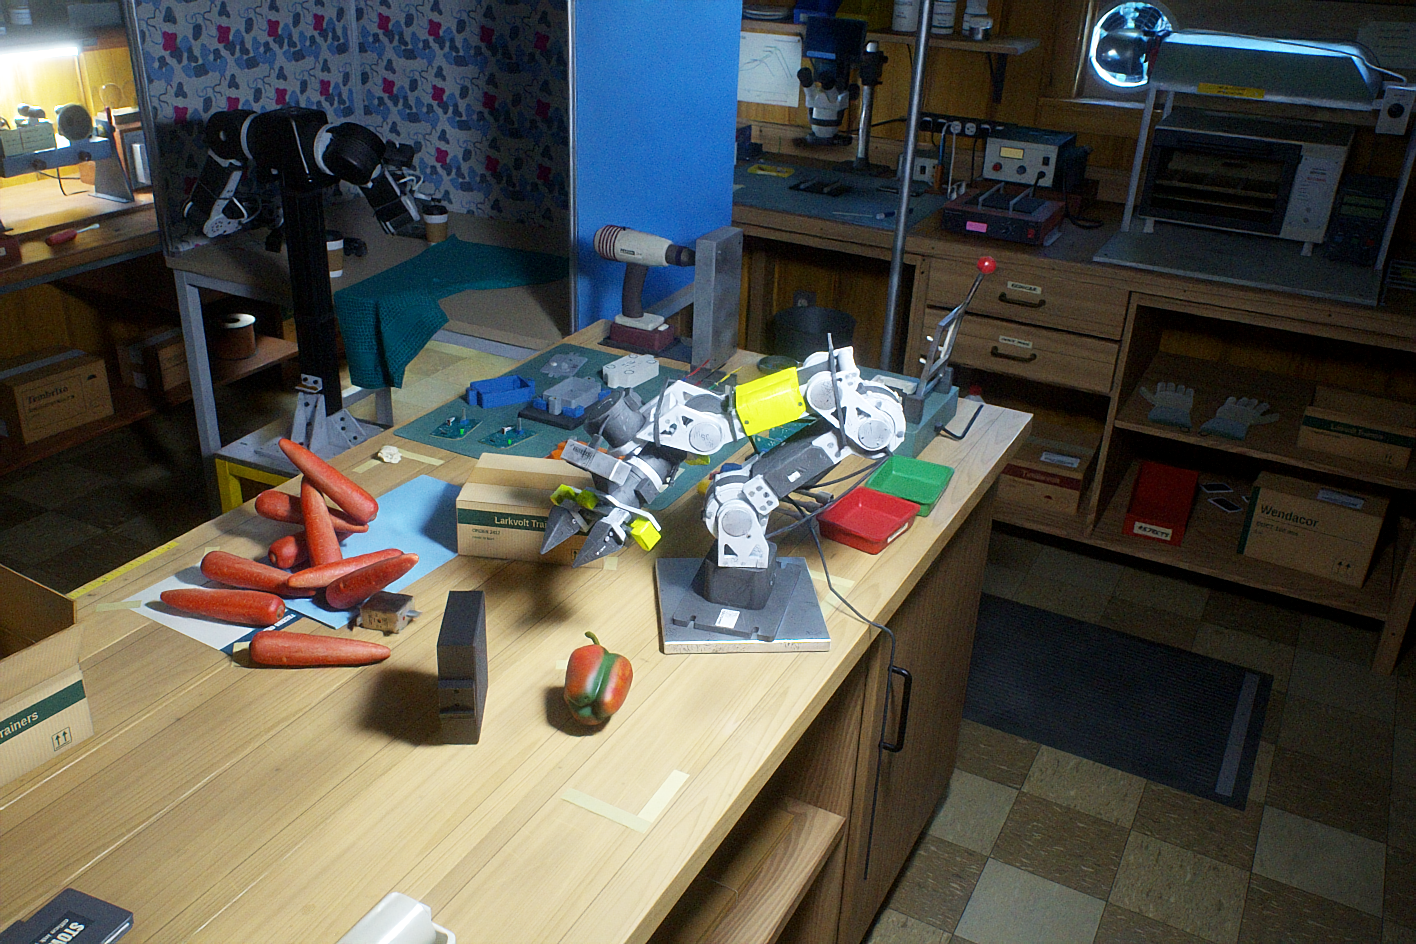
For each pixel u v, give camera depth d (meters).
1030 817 2.636
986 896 2.432
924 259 3.316
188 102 3.194
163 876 1.185
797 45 3.974
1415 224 3.371
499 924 1.146
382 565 1.526
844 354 1.499
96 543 3.489
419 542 1.748
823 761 1.929
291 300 3.111
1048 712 2.956
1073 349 3.195
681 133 2.975
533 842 1.240
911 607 1.915
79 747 1.345
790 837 1.906
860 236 3.341
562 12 3.335
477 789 1.306
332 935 1.129
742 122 4.137
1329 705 3.036
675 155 2.972
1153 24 3.578
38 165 3.335
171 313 4.447
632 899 1.178
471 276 3.181
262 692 1.439
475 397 2.180
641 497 1.502
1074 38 3.573
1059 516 3.505
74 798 1.275
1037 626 3.285
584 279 2.720
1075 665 3.133
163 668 1.474
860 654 1.608
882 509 1.878
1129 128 3.594
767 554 1.555
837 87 3.608
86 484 3.794
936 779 2.416
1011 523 3.490
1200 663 3.164
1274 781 2.776
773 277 4.292
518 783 1.316
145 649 1.506
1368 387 3.571
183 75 3.163
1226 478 3.765
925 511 1.873
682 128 2.974
